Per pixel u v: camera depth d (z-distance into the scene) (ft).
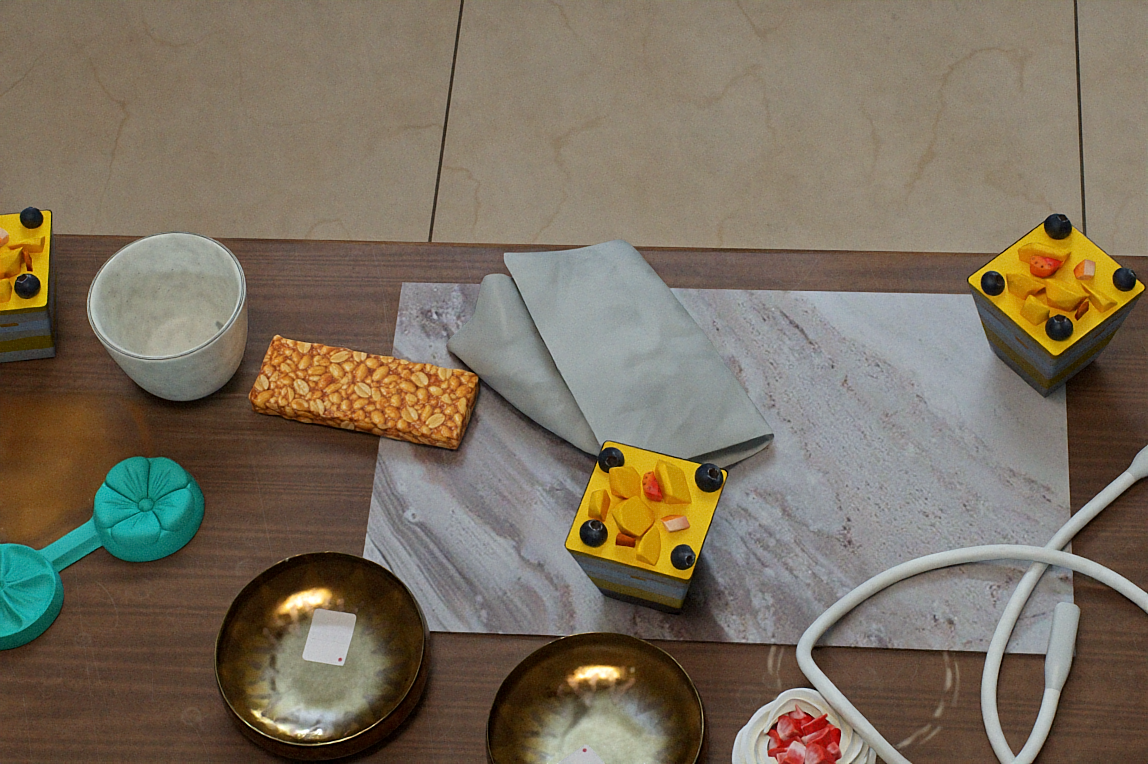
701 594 4.081
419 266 4.505
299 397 4.302
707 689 3.994
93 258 4.567
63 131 7.992
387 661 4.049
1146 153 7.633
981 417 4.232
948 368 4.292
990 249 7.475
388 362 4.323
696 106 7.864
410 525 4.193
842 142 7.742
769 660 4.014
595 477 3.975
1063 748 3.894
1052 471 4.163
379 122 7.921
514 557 4.145
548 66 8.000
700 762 3.834
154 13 8.248
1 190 7.874
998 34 7.939
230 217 7.750
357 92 7.997
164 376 4.210
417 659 4.030
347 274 4.506
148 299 4.381
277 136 7.918
